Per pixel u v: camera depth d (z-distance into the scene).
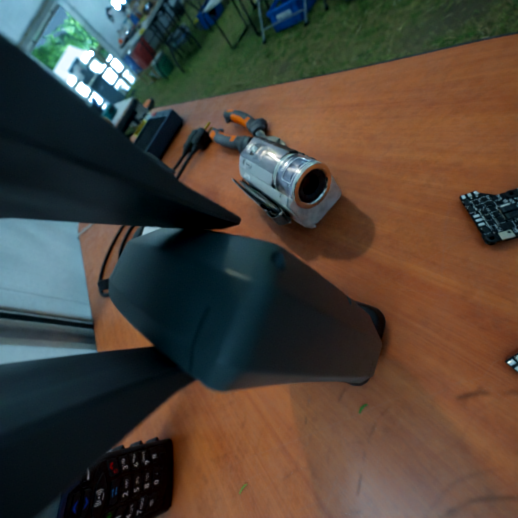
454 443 0.130
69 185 0.061
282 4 2.067
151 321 0.068
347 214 0.224
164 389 0.061
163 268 0.074
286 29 2.237
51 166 0.052
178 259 0.071
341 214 0.228
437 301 0.157
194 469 0.220
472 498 0.120
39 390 0.056
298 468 0.169
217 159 0.432
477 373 0.134
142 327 0.072
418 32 1.236
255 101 0.430
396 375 0.156
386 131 0.233
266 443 0.189
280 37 2.253
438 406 0.139
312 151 0.287
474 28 1.052
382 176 0.217
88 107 0.054
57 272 0.641
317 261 0.225
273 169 0.221
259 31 2.651
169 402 0.272
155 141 0.604
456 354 0.142
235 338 0.053
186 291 0.064
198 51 4.071
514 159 0.162
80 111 0.052
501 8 1.010
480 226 0.155
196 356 0.056
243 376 0.054
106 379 0.059
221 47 3.324
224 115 0.420
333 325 0.078
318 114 0.307
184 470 0.226
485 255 0.152
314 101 0.323
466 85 0.202
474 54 0.209
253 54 2.507
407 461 0.138
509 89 0.181
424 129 0.210
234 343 0.053
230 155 0.408
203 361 0.055
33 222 0.840
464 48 0.217
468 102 0.196
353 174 0.238
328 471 0.158
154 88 5.250
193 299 0.062
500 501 0.115
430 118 0.210
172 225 0.092
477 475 0.122
